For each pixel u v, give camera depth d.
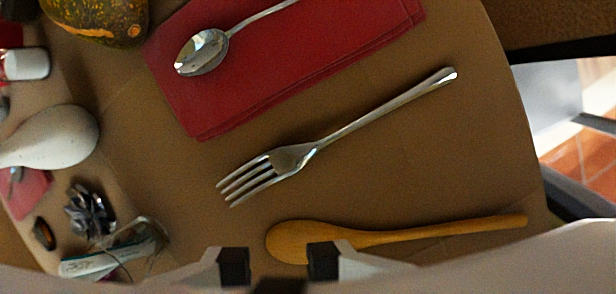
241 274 0.076
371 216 0.207
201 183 0.223
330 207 0.210
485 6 0.261
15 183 0.270
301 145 0.188
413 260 0.212
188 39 0.180
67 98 0.226
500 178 0.182
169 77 0.190
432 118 0.180
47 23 0.208
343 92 0.185
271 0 0.164
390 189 0.198
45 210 0.285
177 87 0.191
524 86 0.527
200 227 0.236
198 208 0.231
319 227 0.209
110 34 0.156
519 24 0.227
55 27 0.207
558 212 0.370
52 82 0.225
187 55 0.178
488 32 0.156
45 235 0.282
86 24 0.140
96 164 0.240
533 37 0.217
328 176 0.203
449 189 0.191
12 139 0.145
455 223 0.190
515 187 0.181
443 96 0.174
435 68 0.170
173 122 0.212
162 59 0.187
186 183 0.226
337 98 0.187
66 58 0.214
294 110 0.194
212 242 0.239
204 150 0.214
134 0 0.155
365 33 0.161
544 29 0.198
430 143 0.184
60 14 0.128
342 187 0.204
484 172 0.183
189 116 0.196
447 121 0.178
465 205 0.192
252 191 0.207
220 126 0.198
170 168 0.224
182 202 0.232
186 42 0.180
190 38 0.179
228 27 0.173
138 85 0.208
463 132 0.178
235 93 0.185
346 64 0.176
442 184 0.191
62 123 0.180
